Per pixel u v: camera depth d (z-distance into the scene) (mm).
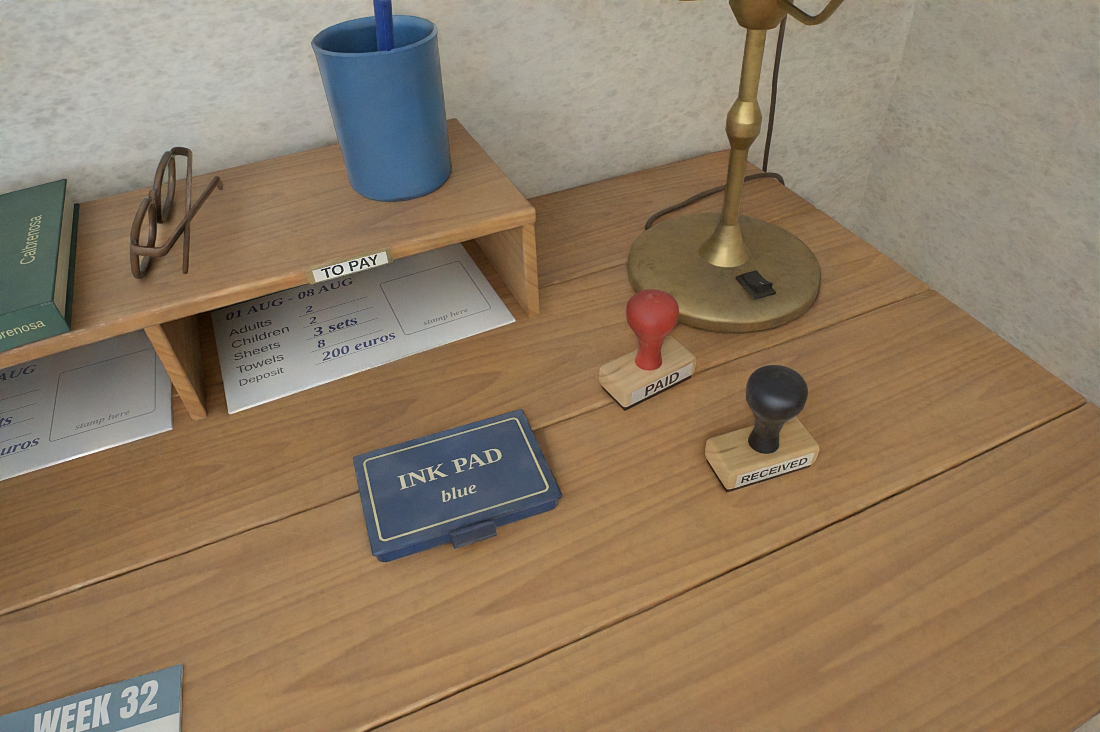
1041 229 675
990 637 333
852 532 382
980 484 401
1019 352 482
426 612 357
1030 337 722
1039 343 714
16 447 448
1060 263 667
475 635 347
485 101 602
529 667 334
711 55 665
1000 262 729
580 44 605
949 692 315
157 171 446
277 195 494
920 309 521
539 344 508
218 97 514
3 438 455
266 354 508
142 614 360
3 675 337
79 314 400
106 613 361
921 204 801
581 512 399
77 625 356
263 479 425
